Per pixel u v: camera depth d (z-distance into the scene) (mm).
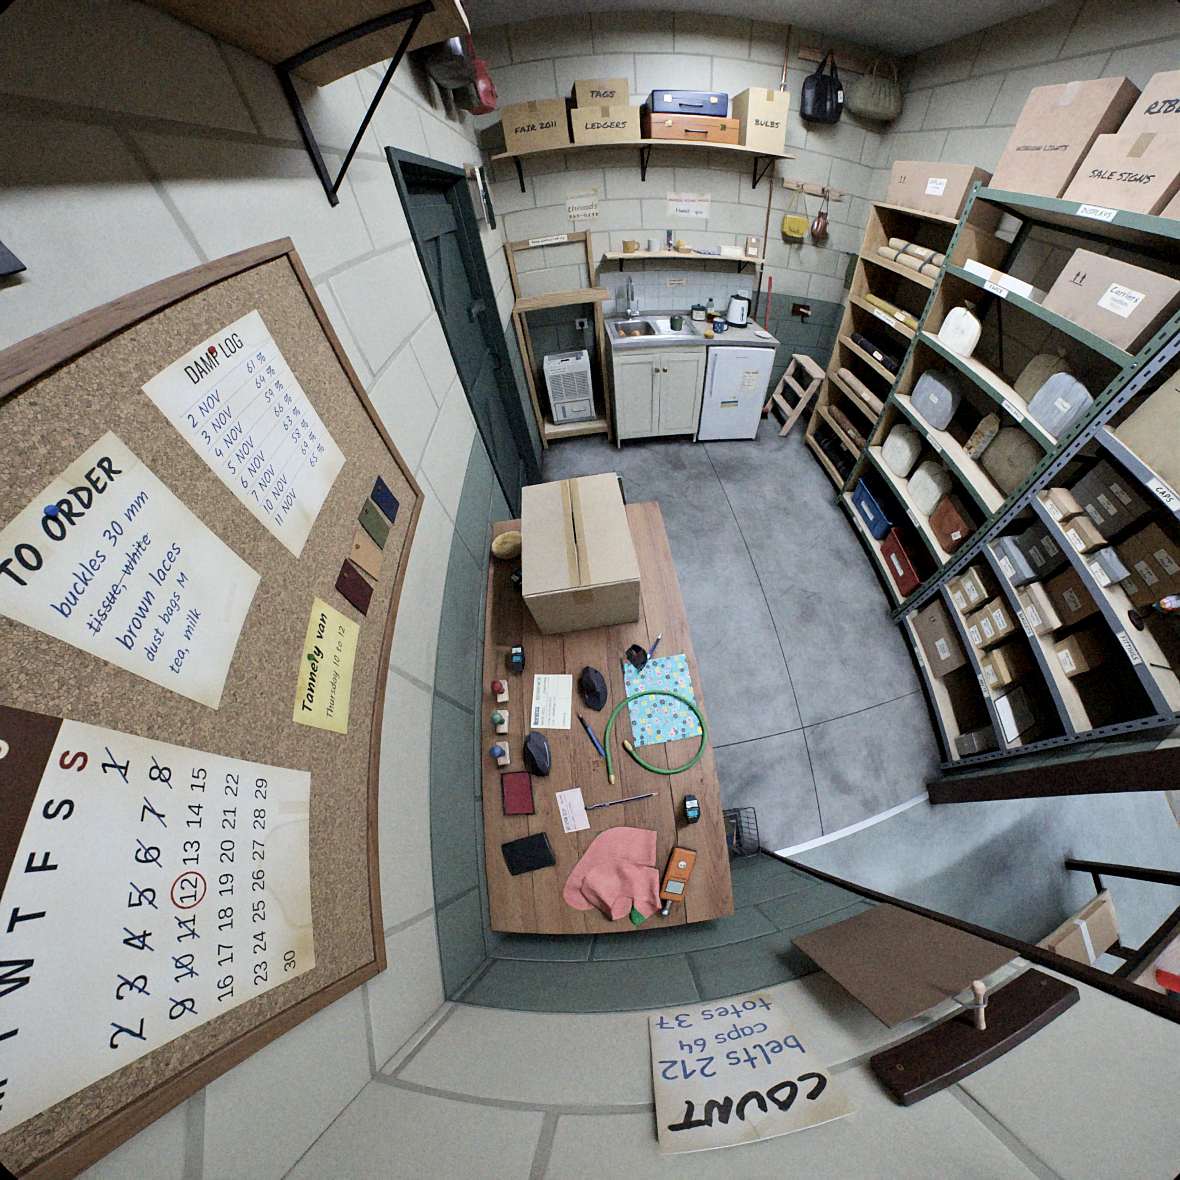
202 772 170
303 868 240
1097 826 758
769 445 2647
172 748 149
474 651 960
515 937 677
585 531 916
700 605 1978
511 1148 109
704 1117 131
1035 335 684
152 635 151
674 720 872
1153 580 390
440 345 830
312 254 297
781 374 2633
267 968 141
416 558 695
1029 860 844
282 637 310
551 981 459
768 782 1460
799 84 700
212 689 204
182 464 180
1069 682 662
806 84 664
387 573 557
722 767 1530
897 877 1061
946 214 661
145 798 114
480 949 544
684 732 854
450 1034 270
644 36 594
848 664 1698
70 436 83
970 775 1048
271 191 189
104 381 97
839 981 256
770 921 593
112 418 109
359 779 389
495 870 706
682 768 800
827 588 1949
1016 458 911
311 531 374
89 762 85
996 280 614
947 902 901
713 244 1702
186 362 162
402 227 528
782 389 2666
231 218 159
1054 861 779
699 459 2595
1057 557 747
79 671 91
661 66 720
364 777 400
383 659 505
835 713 1577
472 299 1370
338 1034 166
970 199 508
